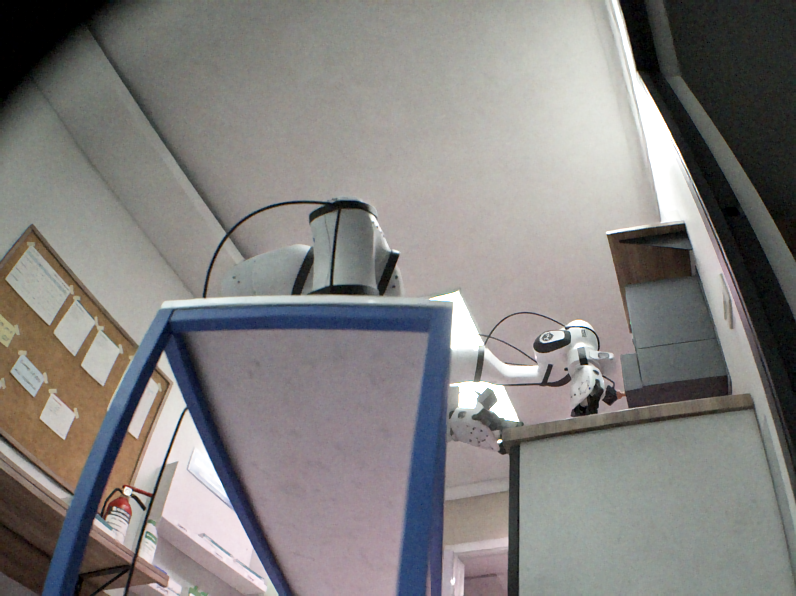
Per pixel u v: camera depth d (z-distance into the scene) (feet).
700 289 4.811
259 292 3.226
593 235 8.391
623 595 3.112
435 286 9.254
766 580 2.938
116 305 6.732
